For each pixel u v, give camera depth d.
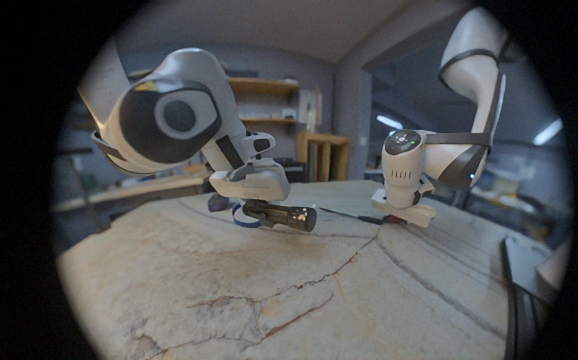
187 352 0.073
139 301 0.098
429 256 0.238
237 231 0.335
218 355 0.082
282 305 0.160
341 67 1.085
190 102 0.077
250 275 0.206
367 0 0.333
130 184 0.563
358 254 0.268
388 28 0.475
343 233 0.347
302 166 1.056
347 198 0.635
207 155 0.160
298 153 1.368
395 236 0.326
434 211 0.247
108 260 0.128
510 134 1.144
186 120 0.080
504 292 0.098
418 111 1.969
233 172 0.246
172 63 0.058
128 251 0.176
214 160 0.167
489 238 0.258
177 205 0.490
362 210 0.498
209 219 0.387
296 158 1.468
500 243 0.222
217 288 0.168
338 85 1.226
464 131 2.132
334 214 0.460
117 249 0.166
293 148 1.426
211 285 0.171
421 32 0.341
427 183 0.253
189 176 0.725
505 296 0.092
